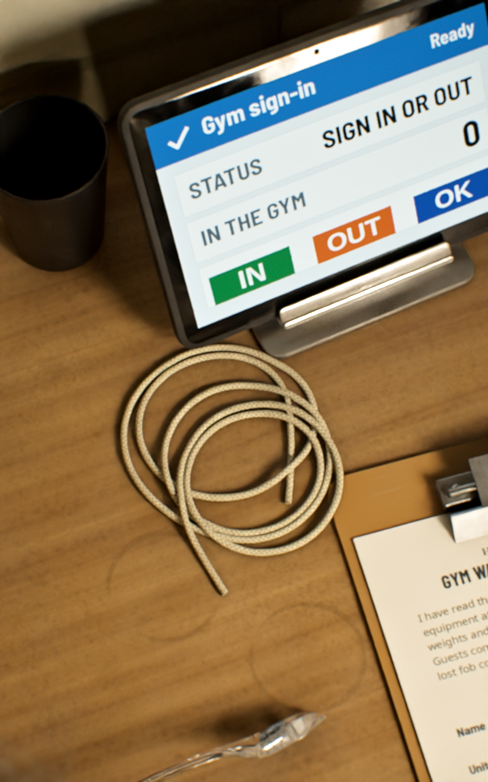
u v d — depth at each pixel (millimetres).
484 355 1160
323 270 1149
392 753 1043
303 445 1132
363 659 1069
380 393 1148
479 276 1187
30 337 1166
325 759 1041
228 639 1075
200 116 1061
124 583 1090
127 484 1120
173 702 1057
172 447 1131
